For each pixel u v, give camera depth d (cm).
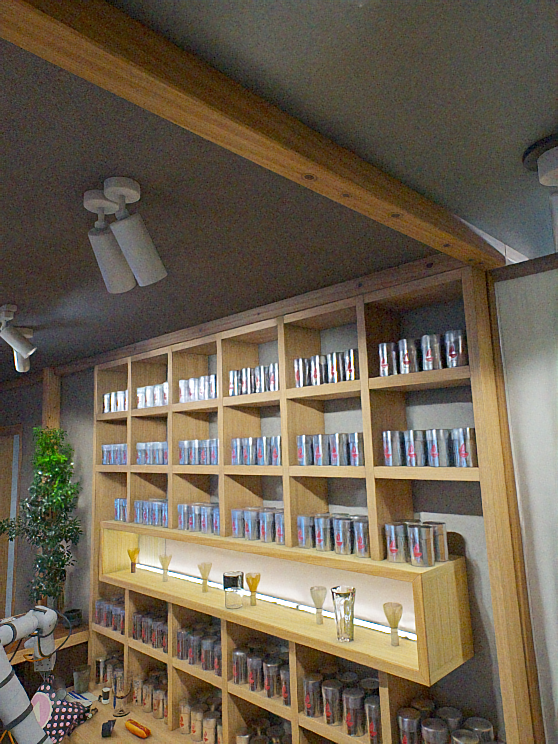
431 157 97.9
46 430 318.5
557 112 86.2
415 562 147.7
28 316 202.4
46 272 153.3
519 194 114.5
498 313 149.0
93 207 108.1
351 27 66.8
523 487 140.6
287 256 146.5
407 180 106.1
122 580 244.1
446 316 169.0
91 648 268.3
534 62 74.6
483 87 79.2
